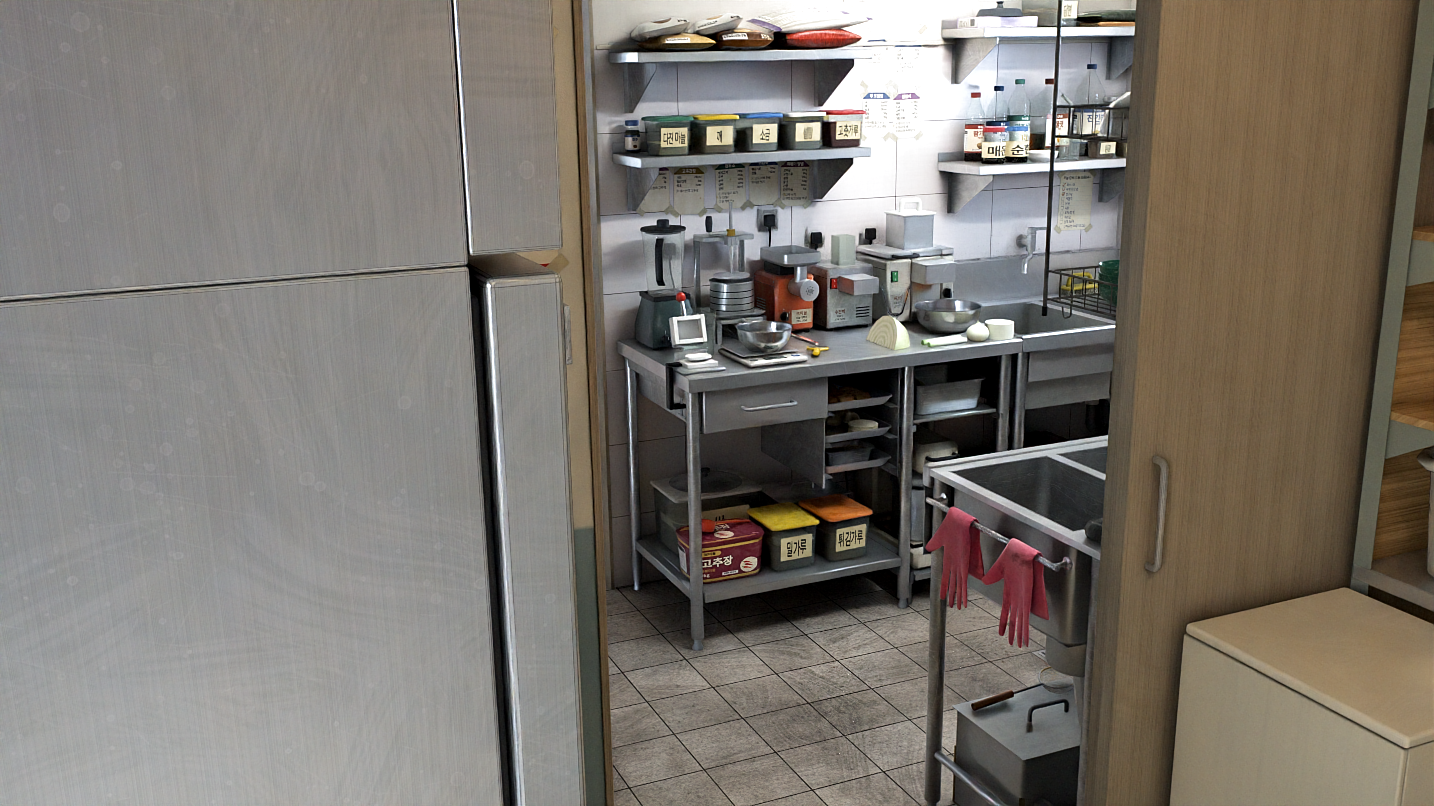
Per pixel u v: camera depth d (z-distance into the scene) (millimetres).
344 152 691
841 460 4151
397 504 748
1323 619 2176
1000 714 2974
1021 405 4263
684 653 3972
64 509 677
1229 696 2099
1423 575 2246
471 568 775
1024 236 4797
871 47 4381
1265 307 2121
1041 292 4874
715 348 4107
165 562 704
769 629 4128
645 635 4099
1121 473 2105
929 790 3092
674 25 3853
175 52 648
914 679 3784
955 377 4384
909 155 4537
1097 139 2309
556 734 826
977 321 4150
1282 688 1995
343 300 709
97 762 714
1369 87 2100
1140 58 2123
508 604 793
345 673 759
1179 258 2025
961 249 4713
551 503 788
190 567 709
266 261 688
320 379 714
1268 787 2045
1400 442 2196
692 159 3953
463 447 755
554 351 766
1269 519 2239
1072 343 4252
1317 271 2148
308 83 676
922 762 3342
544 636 807
